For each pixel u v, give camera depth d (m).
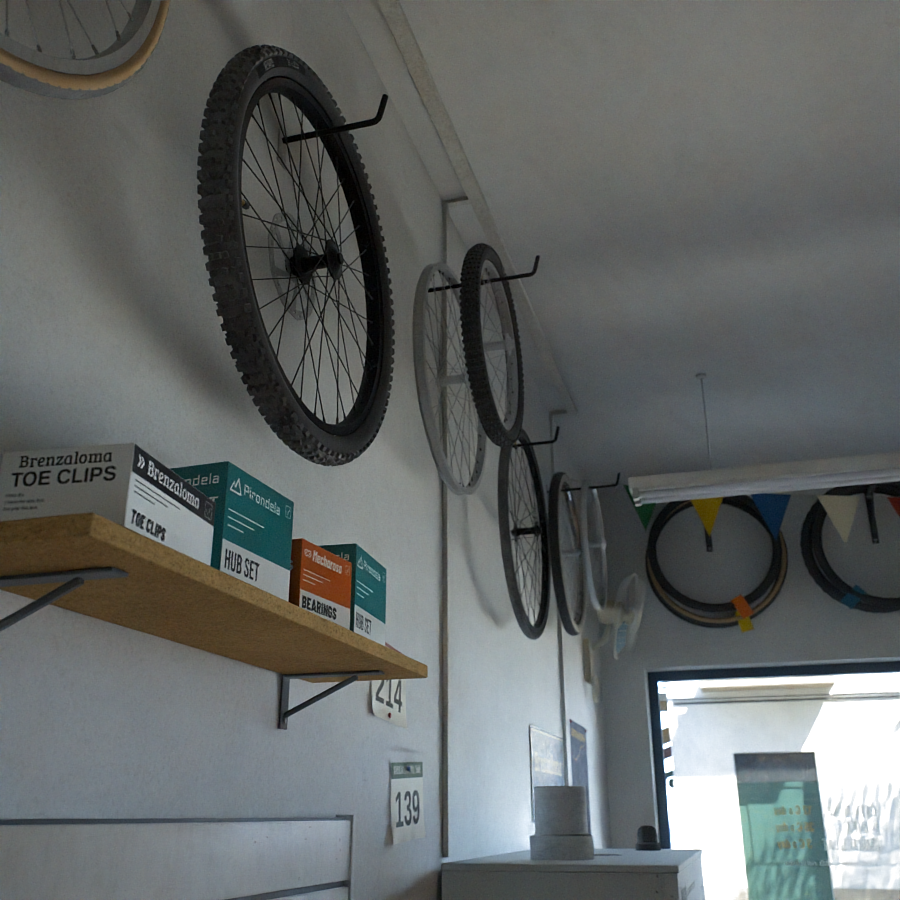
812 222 2.850
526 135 2.480
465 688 2.443
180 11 1.376
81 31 1.139
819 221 2.845
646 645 4.904
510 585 2.733
